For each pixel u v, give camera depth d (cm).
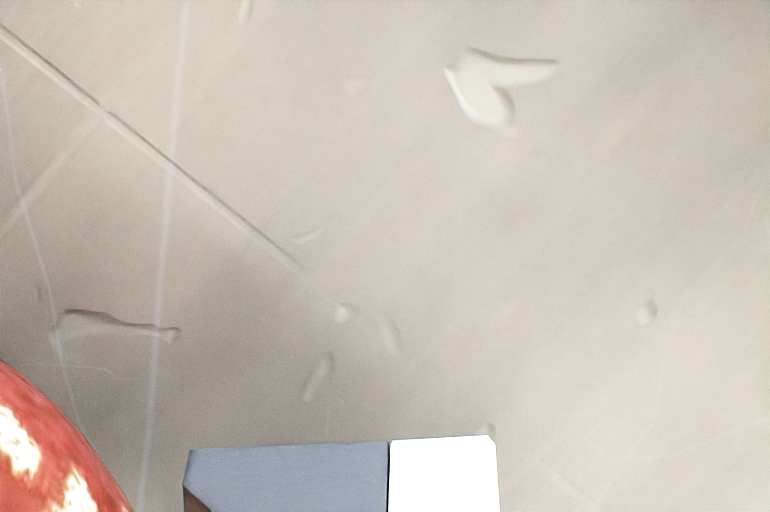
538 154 9.0
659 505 10.0
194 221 9.4
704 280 9.3
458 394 9.8
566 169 9.0
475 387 9.7
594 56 8.7
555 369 9.6
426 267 9.4
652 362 9.6
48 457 8.4
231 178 9.2
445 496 8.8
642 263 9.2
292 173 9.2
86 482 8.6
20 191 9.4
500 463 10.0
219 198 9.3
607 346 9.5
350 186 9.2
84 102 9.1
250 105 9.0
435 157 9.0
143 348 9.8
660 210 9.1
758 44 8.5
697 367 9.5
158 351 9.8
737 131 8.8
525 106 8.8
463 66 8.8
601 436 9.8
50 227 9.5
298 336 9.7
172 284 9.6
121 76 9.0
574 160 9.0
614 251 9.2
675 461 9.9
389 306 9.5
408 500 8.8
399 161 9.1
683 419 9.7
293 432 10.0
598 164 9.0
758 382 9.6
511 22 8.6
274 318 9.6
